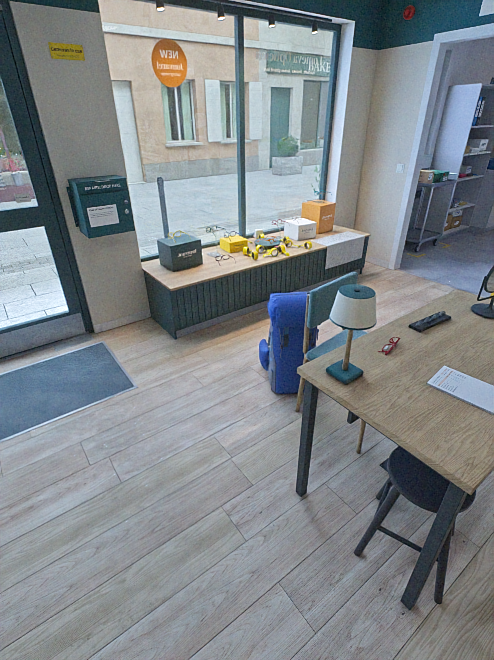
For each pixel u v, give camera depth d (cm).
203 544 153.9
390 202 405.2
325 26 337.8
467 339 152.3
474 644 123.4
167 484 179.6
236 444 201.1
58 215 259.8
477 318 167.9
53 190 251.8
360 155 411.5
